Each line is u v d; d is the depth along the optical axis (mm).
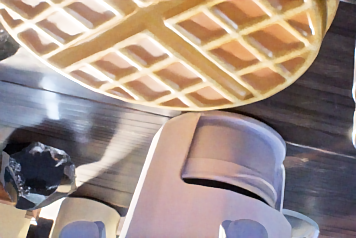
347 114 423
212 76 349
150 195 420
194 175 427
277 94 419
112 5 310
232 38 313
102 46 346
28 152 564
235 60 332
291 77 331
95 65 362
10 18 338
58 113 507
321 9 283
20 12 330
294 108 430
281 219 417
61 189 581
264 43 315
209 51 328
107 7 315
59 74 454
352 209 555
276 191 492
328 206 559
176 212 399
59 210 666
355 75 236
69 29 337
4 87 488
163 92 375
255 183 431
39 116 519
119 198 644
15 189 577
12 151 568
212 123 455
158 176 426
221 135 443
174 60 340
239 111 448
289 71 329
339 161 482
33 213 681
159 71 355
